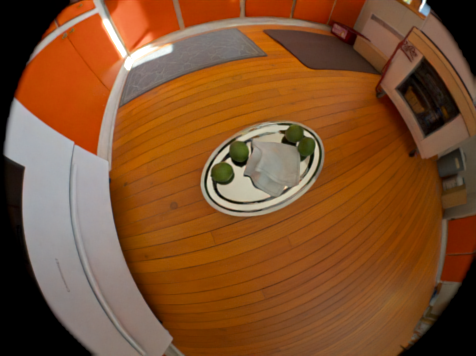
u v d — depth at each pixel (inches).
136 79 23.98
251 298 13.23
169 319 10.87
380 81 19.57
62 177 5.68
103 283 5.74
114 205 15.94
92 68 11.10
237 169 18.09
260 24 33.78
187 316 11.56
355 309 11.05
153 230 15.44
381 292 11.34
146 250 14.48
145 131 19.66
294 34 31.17
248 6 25.61
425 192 17.22
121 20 12.38
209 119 20.22
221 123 20.03
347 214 16.54
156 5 14.71
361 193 17.41
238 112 20.65
